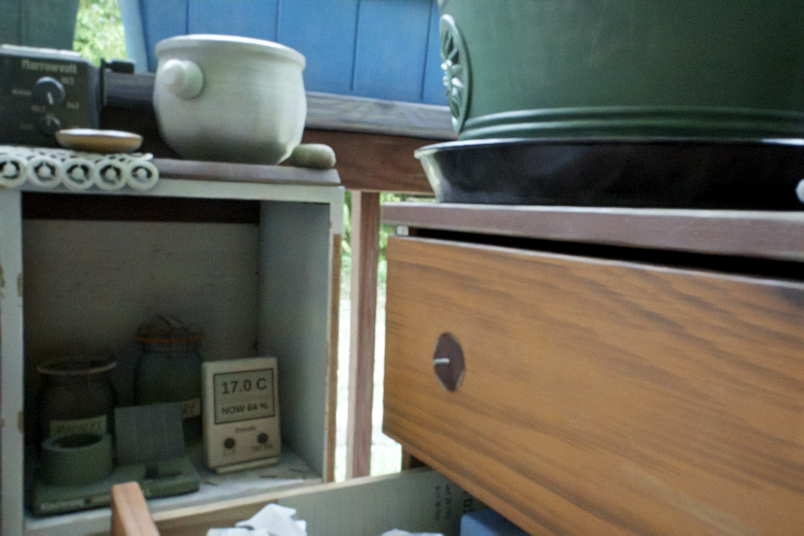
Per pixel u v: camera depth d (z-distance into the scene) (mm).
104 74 729
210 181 692
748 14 437
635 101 456
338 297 768
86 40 14903
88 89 704
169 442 781
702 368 343
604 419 400
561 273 430
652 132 458
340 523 594
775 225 305
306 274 818
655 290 368
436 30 1062
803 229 295
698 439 346
